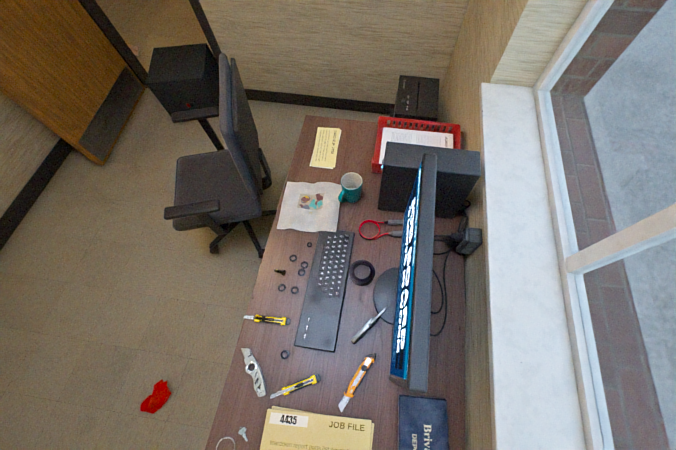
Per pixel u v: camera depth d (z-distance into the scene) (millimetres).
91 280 1733
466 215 1049
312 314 901
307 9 1682
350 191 1009
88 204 1952
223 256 1793
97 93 1989
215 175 1476
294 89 2207
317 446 765
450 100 1662
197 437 1404
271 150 2139
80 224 1890
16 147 1828
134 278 1737
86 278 1738
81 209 1936
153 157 2116
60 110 1763
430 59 1843
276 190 1993
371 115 2281
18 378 1514
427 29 1685
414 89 1699
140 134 2209
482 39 1179
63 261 1783
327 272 953
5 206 1813
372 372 849
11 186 1830
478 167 822
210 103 2179
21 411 1452
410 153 844
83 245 1827
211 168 1497
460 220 1056
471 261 954
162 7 2904
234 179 1469
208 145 2161
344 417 792
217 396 1476
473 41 1320
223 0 1704
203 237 1847
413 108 1636
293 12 1708
